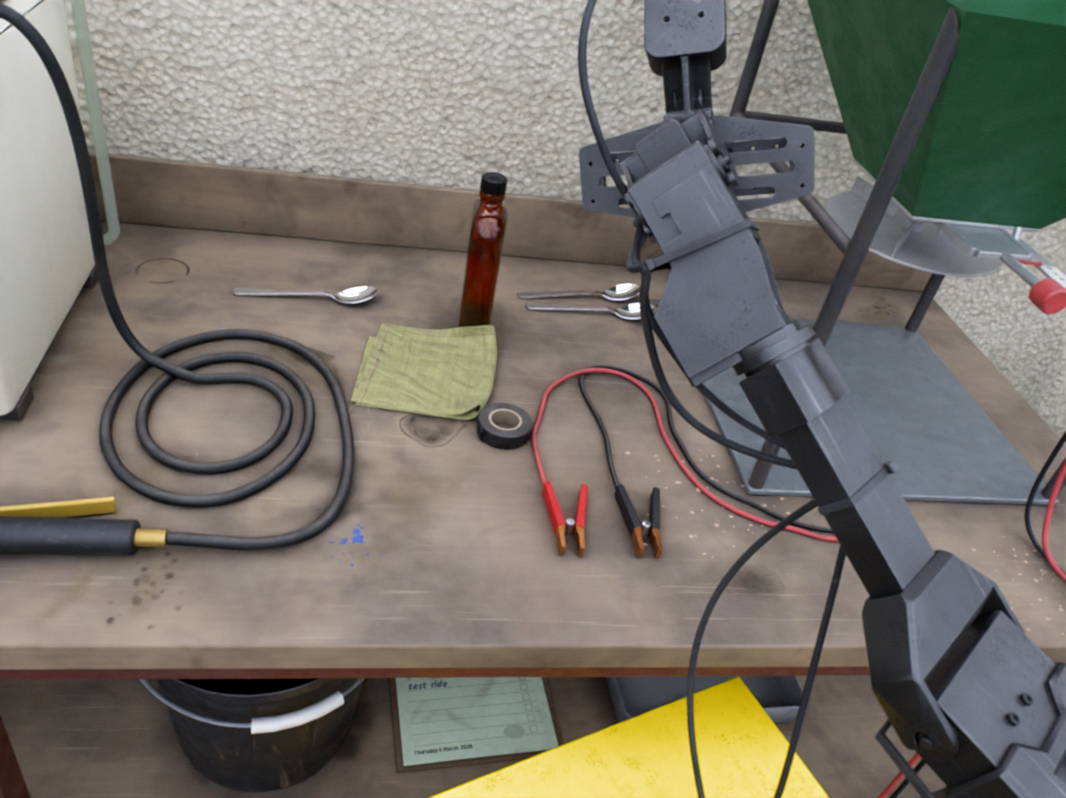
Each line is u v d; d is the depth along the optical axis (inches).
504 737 45.98
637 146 19.62
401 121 49.08
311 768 42.20
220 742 38.15
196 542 30.29
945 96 28.86
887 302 55.17
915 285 56.79
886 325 51.92
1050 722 16.84
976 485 40.64
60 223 37.53
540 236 51.45
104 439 33.89
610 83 49.09
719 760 34.21
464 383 40.96
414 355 42.14
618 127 50.75
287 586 30.25
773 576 34.34
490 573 32.17
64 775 41.13
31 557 29.53
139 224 48.24
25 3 33.90
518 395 41.18
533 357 43.93
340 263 48.32
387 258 49.59
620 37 47.58
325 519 32.40
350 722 43.77
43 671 29.30
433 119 49.22
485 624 30.29
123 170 46.20
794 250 54.06
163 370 37.44
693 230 17.64
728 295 17.55
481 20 46.21
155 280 44.08
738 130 21.49
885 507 17.59
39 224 35.19
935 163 32.18
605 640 30.56
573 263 52.67
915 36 29.32
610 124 50.58
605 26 47.13
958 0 25.84
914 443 42.57
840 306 32.26
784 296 53.59
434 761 44.34
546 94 49.07
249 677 30.78
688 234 17.68
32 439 33.92
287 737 38.49
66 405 35.75
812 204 34.19
